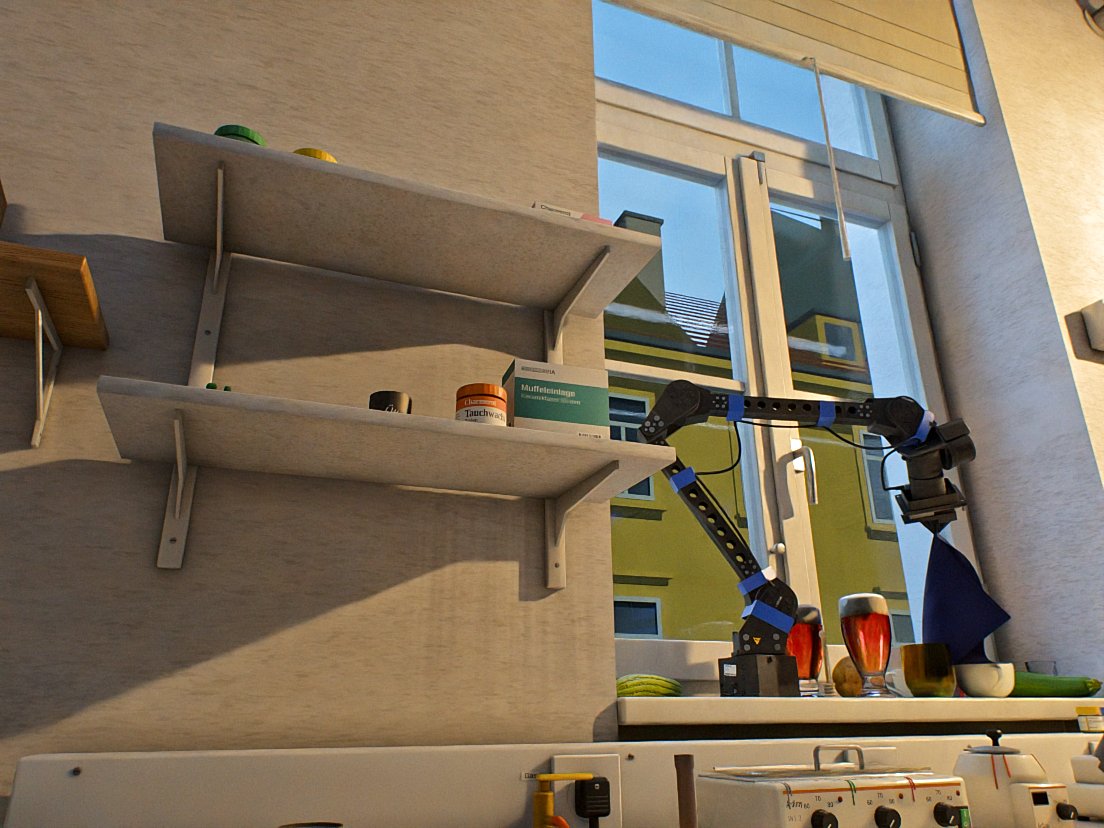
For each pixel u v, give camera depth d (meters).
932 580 1.418
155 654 0.882
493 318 1.193
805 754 1.008
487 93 1.341
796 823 0.761
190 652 0.895
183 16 1.174
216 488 0.965
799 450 1.669
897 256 2.062
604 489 1.064
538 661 1.039
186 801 0.751
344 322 1.102
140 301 1.008
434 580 1.025
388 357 1.108
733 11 1.733
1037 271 1.783
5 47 1.057
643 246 1.054
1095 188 1.966
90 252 1.006
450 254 1.068
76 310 0.874
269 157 0.887
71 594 0.872
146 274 1.023
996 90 1.952
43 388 0.932
